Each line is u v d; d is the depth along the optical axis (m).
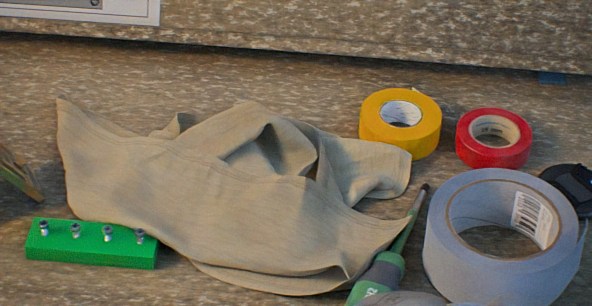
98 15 1.148
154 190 1.008
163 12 1.145
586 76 1.158
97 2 1.146
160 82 1.131
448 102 1.123
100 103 1.107
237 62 1.156
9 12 1.152
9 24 1.139
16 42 1.169
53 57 1.153
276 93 1.125
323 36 1.142
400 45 1.129
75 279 0.955
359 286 0.918
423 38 1.137
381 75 1.149
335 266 0.971
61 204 1.013
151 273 0.962
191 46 1.171
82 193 0.996
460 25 1.133
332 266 0.971
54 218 1.002
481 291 0.927
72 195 1.000
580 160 1.072
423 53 1.124
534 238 0.998
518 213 0.996
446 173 1.055
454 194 0.969
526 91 1.139
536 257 0.923
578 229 0.946
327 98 1.122
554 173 1.046
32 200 1.016
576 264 0.960
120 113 1.098
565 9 1.125
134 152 1.040
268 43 1.130
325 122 1.098
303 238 0.975
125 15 1.147
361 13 1.136
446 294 0.949
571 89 1.143
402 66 1.159
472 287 0.928
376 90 1.132
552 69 1.121
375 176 1.027
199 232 0.976
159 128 1.085
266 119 1.017
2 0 1.150
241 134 1.019
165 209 0.998
